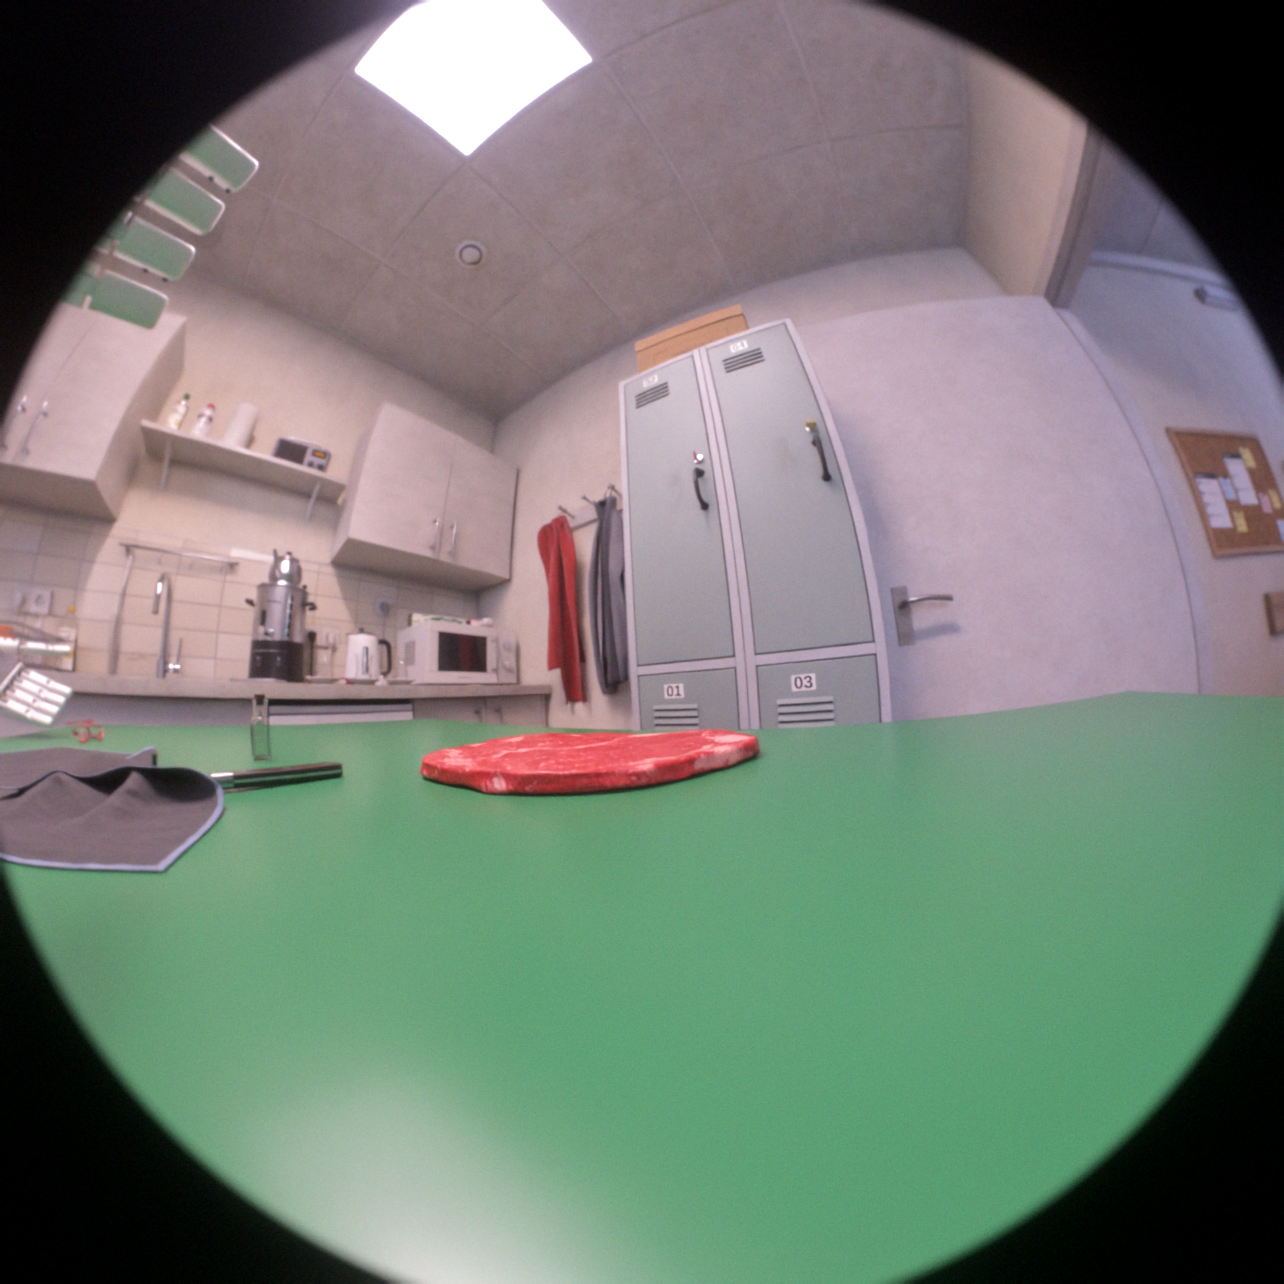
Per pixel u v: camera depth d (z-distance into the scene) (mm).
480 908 78
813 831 120
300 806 129
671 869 105
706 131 430
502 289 1079
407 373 1411
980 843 77
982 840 78
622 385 893
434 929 65
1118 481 399
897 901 65
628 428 864
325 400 1036
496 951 61
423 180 458
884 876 78
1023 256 377
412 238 687
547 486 1675
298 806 128
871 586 561
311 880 71
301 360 875
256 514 847
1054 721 182
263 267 448
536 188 626
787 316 1078
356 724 611
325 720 724
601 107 332
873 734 295
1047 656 545
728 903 82
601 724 1389
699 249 967
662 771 211
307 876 72
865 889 75
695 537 744
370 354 1188
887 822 113
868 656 558
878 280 861
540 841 129
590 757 231
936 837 91
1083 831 55
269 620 766
